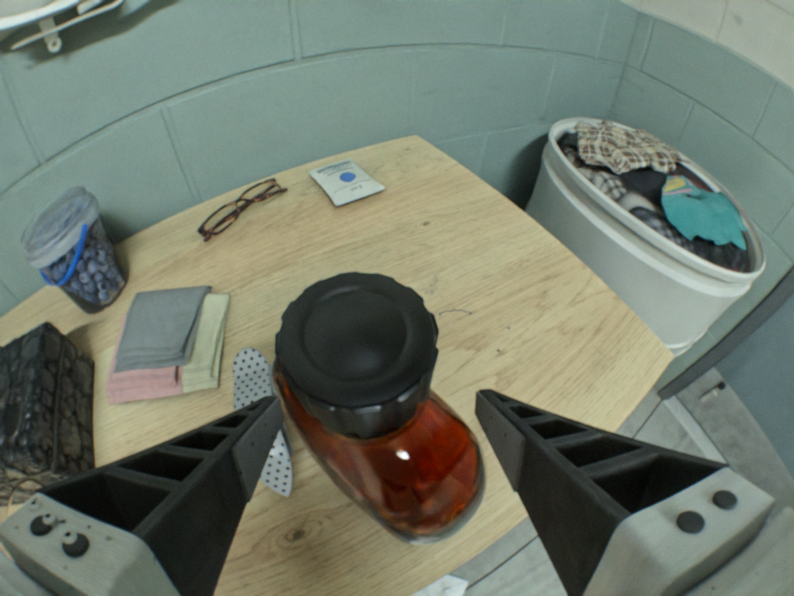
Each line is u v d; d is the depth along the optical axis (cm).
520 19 49.8
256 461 6.8
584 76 70.6
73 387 21.2
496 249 38.7
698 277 40.6
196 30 27.9
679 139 71.5
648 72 69.0
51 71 18.4
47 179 26.5
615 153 52.1
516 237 40.2
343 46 40.7
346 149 55.1
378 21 39.9
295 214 42.0
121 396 24.2
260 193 44.2
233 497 5.4
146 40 24.8
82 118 25.6
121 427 22.7
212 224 40.9
